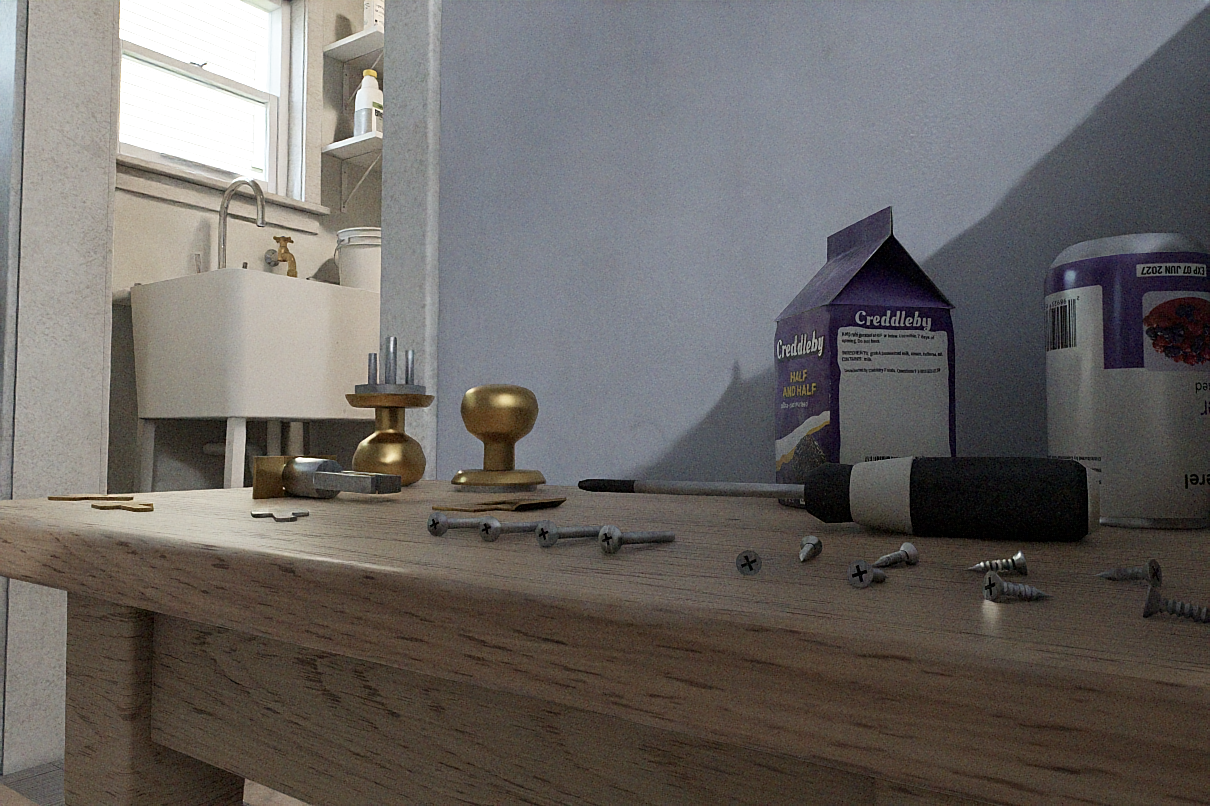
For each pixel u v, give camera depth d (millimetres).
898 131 539
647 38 651
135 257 2352
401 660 234
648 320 641
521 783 294
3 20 1321
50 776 1248
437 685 318
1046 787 143
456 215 761
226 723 395
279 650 375
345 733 347
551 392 692
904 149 537
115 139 1408
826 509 337
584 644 199
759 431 586
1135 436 347
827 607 186
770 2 593
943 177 522
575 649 200
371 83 2825
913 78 535
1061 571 237
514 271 720
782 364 460
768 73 592
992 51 509
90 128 1372
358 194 2985
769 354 584
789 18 585
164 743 425
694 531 336
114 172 1405
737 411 596
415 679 325
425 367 755
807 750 168
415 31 778
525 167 717
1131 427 348
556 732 286
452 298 760
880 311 413
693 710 182
